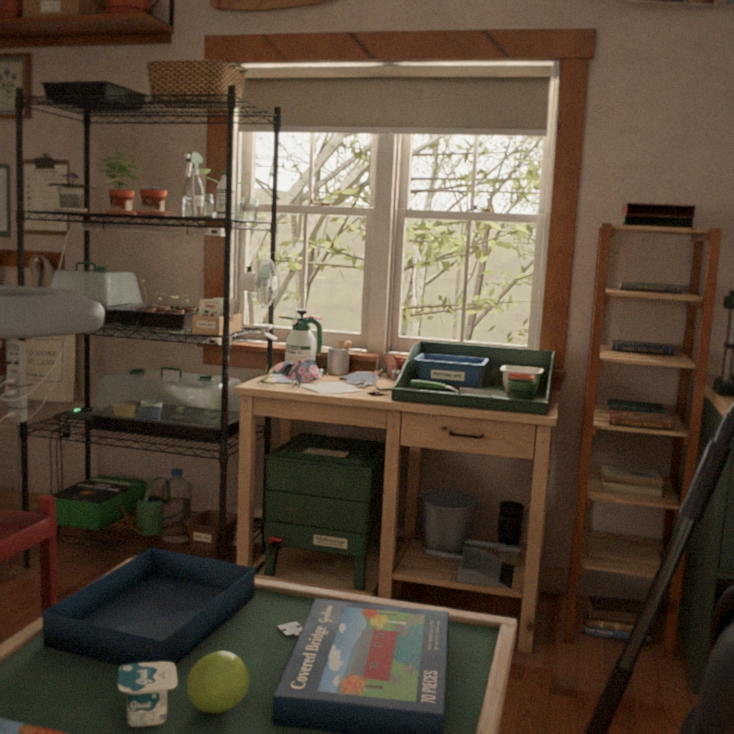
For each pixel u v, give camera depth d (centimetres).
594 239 292.3
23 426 303.7
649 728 224.9
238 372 335.5
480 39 290.8
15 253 353.3
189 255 334.0
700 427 277.5
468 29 293.5
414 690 93.1
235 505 344.3
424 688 93.6
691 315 282.7
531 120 293.3
